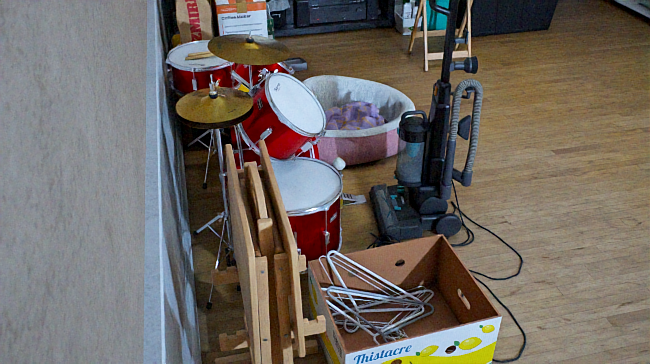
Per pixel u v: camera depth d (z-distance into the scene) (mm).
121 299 818
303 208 1997
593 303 2215
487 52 4164
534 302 2220
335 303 2184
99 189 768
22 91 485
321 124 2154
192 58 2635
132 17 1611
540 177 2895
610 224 2596
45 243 490
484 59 4064
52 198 532
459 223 2487
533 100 3563
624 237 2524
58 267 520
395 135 2955
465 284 2031
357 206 2709
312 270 2003
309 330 1602
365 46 4261
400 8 4661
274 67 2467
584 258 2417
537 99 3573
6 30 464
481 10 4273
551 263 2394
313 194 2062
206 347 2053
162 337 984
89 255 653
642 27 4551
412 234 2493
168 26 4294
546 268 2370
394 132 2944
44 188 510
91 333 610
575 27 4556
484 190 2808
